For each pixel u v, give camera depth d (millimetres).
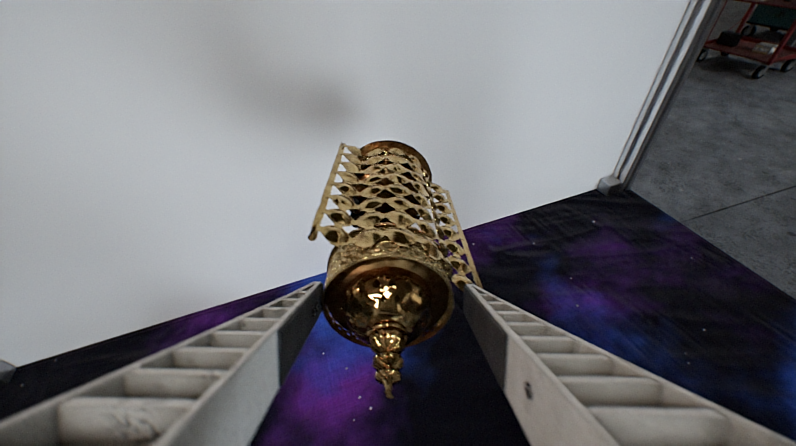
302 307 130
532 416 85
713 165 2018
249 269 536
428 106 453
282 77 372
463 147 517
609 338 466
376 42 380
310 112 407
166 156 386
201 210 443
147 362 82
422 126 470
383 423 412
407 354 474
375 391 440
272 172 441
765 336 449
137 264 464
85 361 509
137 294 497
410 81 422
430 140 489
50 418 64
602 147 622
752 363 426
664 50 522
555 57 467
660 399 76
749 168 1968
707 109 2511
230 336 100
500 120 507
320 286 161
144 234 439
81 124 340
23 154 340
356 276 156
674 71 523
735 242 1582
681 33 500
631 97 564
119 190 393
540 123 536
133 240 439
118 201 401
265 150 419
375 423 413
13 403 471
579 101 533
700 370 425
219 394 71
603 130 594
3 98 308
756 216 1690
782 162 1983
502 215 657
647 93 570
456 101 461
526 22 421
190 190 421
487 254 596
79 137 346
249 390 85
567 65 482
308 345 497
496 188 601
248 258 521
